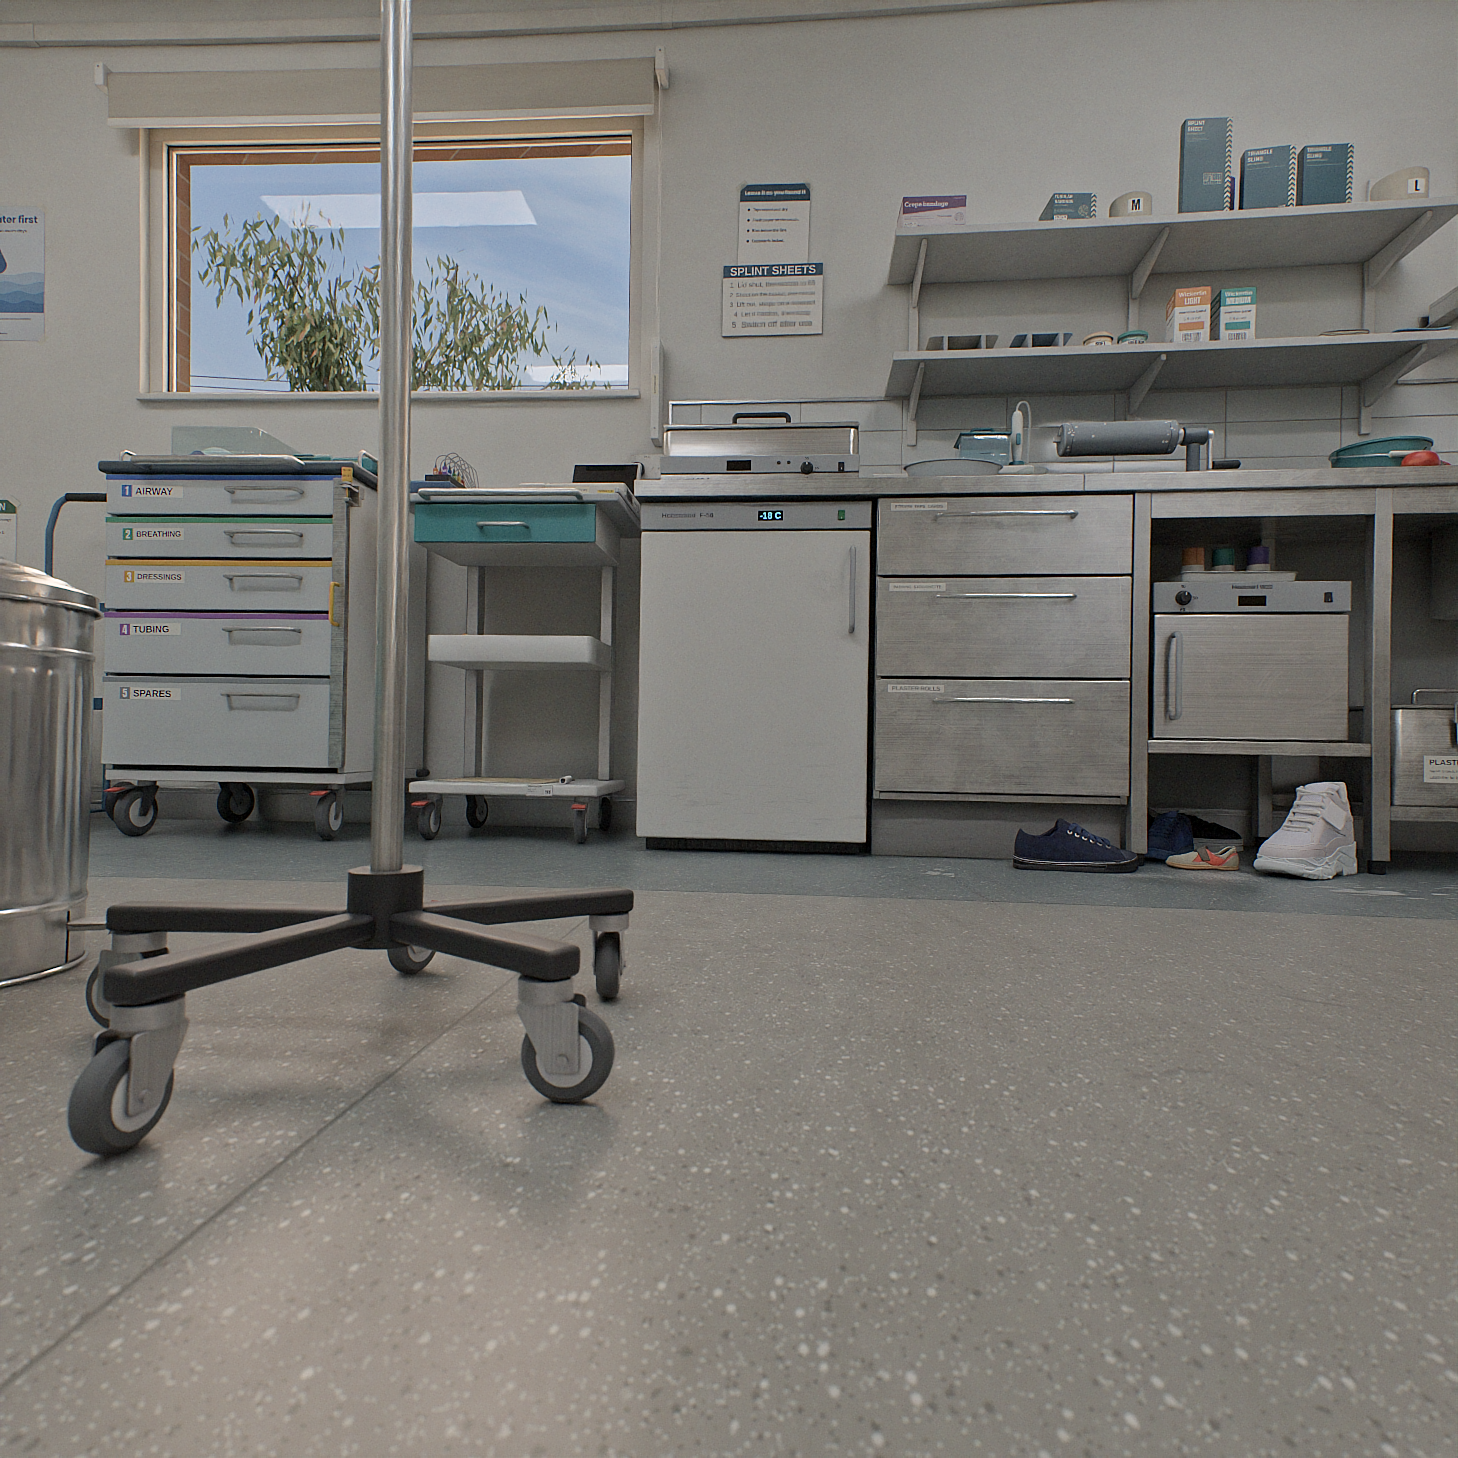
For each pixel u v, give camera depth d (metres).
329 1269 0.481
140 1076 0.612
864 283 2.811
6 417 3.052
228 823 2.842
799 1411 0.385
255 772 2.403
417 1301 0.454
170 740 2.403
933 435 2.786
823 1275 0.479
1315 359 2.523
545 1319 0.441
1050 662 2.171
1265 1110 0.714
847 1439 0.371
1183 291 2.503
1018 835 2.066
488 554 2.563
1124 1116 0.693
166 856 2.068
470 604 2.741
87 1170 0.590
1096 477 2.155
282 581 2.383
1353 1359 0.430
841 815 2.222
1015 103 2.781
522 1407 0.385
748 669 2.248
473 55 2.932
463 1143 0.626
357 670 2.440
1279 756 2.682
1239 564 2.701
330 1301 0.455
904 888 1.751
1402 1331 0.452
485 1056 0.795
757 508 2.253
